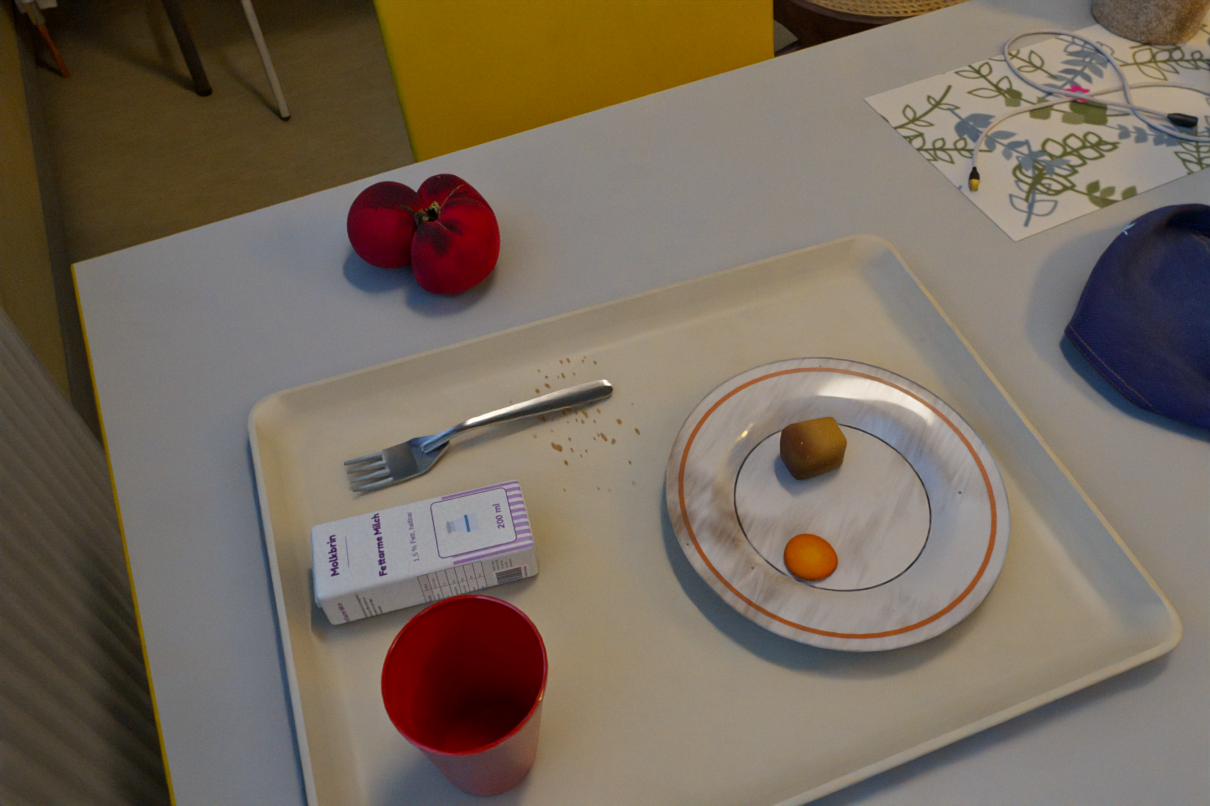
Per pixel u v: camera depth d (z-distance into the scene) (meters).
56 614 0.789
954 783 0.495
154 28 2.247
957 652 0.537
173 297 0.703
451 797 0.488
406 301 0.702
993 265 0.728
